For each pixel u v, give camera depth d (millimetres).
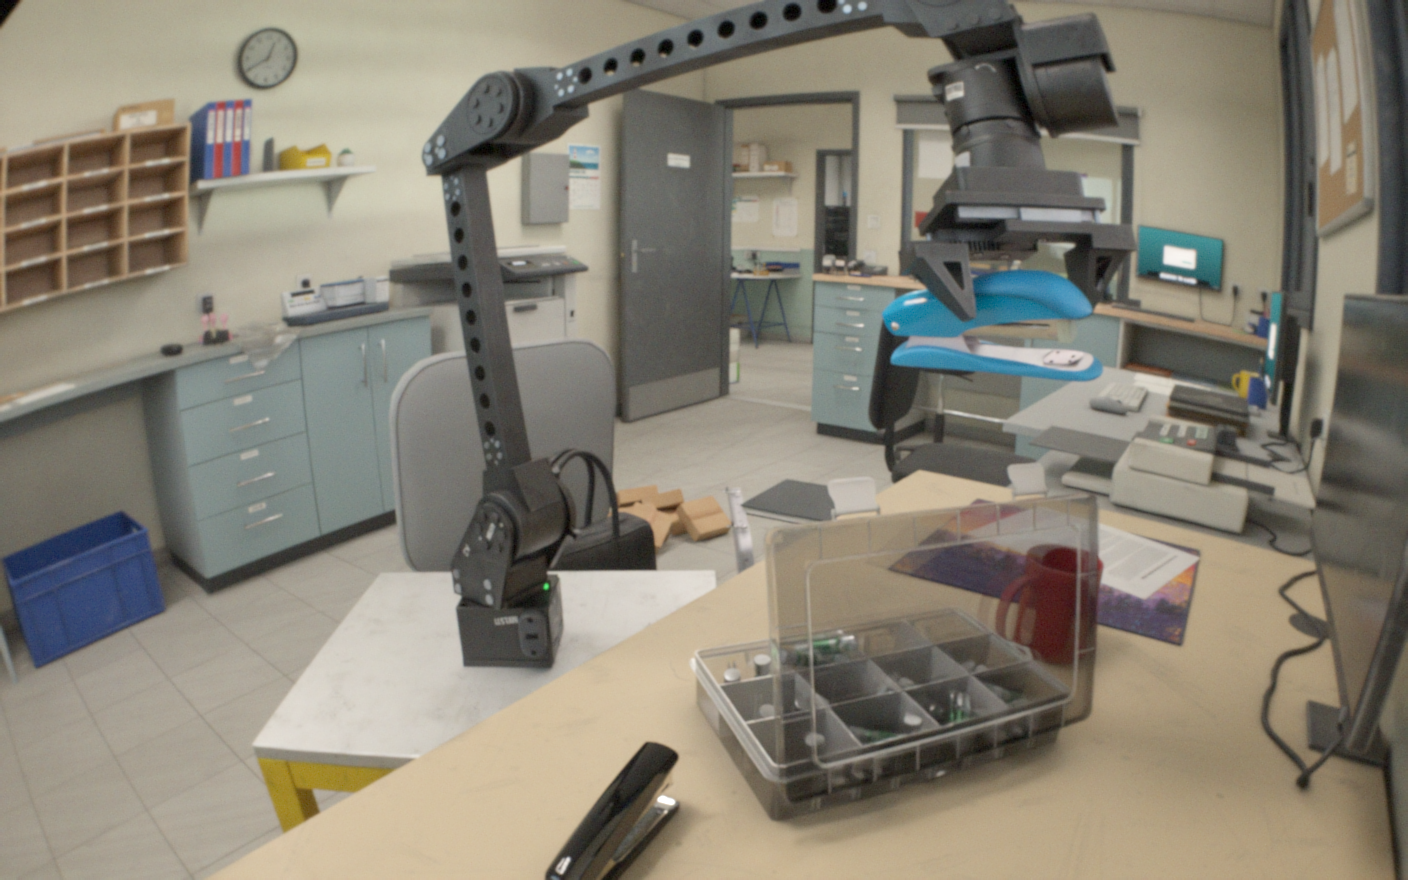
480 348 748
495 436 747
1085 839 531
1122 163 3719
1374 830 488
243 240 2752
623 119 4198
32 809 1358
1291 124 2623
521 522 746
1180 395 1972
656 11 4319
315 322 2752
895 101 4239
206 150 2251
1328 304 1516
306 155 2660
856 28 475
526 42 3631
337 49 2770
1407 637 374
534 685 791
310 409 2720
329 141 2934
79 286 1955
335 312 2816
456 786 584
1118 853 514
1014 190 424
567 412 1367
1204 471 1196
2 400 1829
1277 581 969
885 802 583
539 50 3722
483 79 592
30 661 1991
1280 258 3185
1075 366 456
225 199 2611
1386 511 428
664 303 4898
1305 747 609
